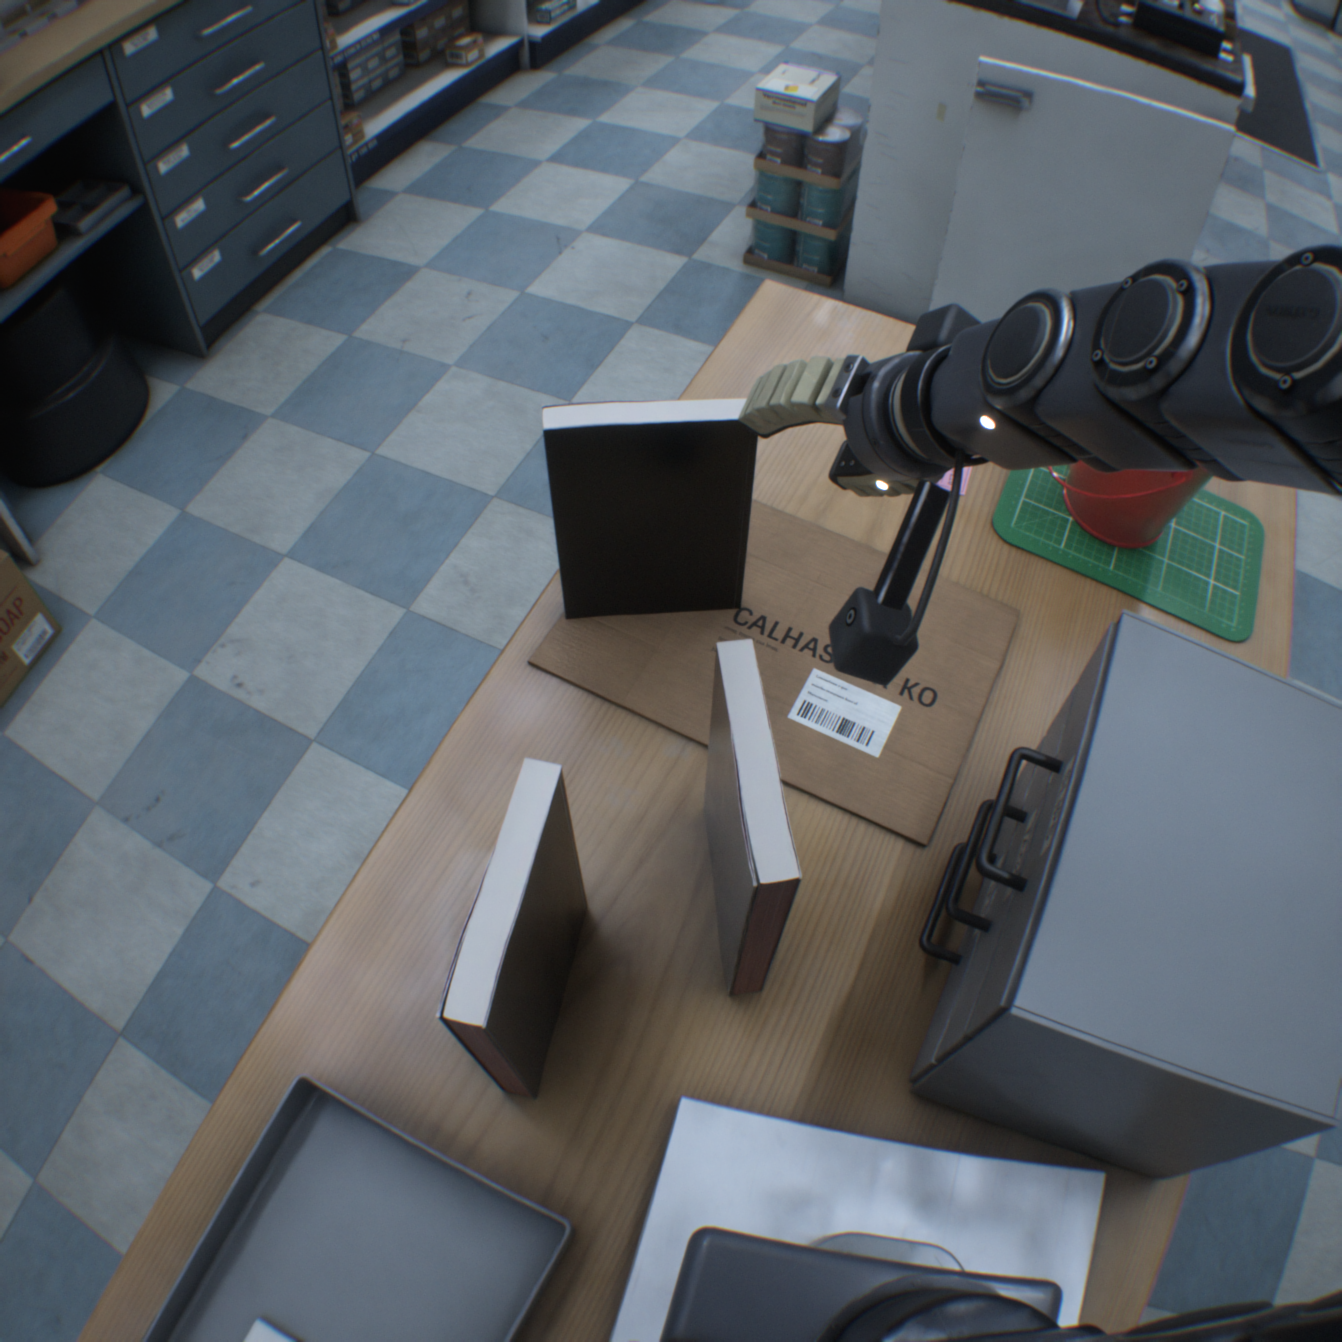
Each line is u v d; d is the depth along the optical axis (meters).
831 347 1.026
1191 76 1.482
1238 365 0.201
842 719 0.774
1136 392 0.234
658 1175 0.575
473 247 2.444
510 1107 0.614
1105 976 0.445
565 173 2.657
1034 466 0.331
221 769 1.615
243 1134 0.592
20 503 1.972
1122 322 0.240
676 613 0.829
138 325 2.235
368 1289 0.535
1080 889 0.471
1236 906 0.461
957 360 0.330
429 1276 0.543
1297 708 0.528
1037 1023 0.434
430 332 2.245
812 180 2.132
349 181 2.423
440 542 1.888
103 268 2.103
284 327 2.277
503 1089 0.619
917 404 0.348
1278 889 0.465
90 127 1.708
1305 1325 0.113
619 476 0.694
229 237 2.117
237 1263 0.537
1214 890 0.467
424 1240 0.557
